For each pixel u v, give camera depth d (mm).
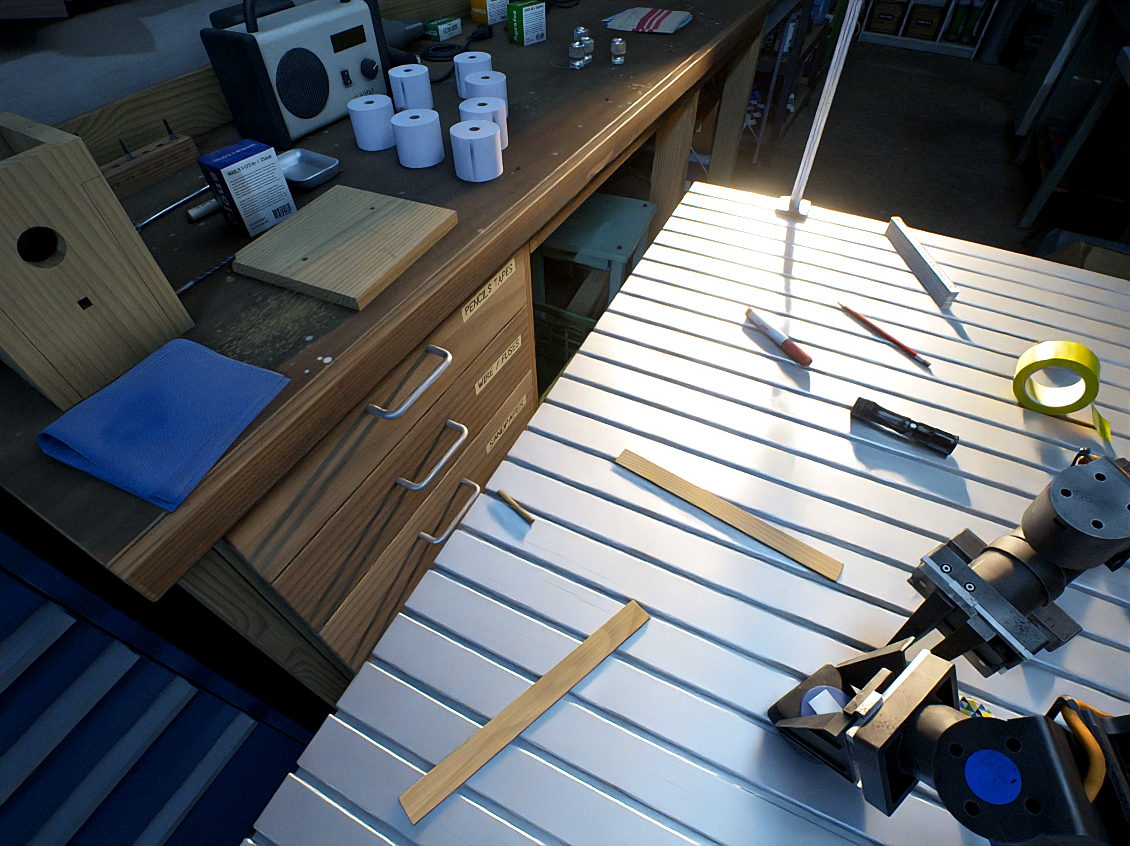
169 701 637
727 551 611
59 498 420
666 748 497
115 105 761
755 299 905
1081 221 2428
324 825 451
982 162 2816
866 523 630
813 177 2699
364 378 535
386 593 788
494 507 654
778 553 608
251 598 571
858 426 725
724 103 1871
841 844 436
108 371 500
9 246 401
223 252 645
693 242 1019
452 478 846
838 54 878
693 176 2368
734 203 1112
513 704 509
